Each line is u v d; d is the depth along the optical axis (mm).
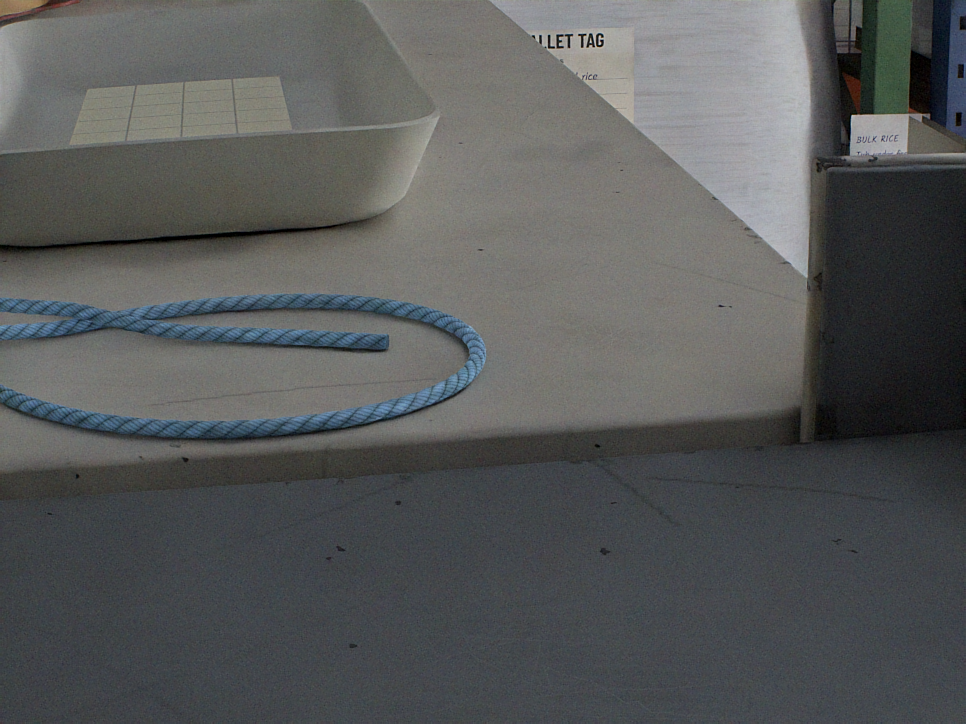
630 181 509
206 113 572
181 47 653
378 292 412
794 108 2632
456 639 255
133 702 237
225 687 242
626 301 403
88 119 570
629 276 422
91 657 249
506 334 382
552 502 299
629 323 389
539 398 346
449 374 359
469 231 460
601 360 366
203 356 371
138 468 321
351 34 652
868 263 317
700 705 236
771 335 380
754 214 2654
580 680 243
